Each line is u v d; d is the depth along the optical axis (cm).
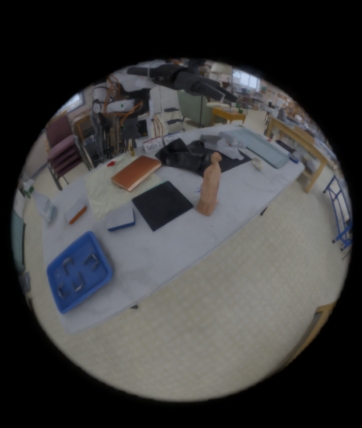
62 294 37.9
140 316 98.8
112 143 186.4
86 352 73.9
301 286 105.1
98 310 37.4
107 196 60.1
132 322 95.8
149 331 93.0
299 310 92.9
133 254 47.5
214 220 54.1
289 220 143.3
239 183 64.4
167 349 85.7
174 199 58.0
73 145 113.9
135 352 82.5
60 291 38.0
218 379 68.3
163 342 88.8
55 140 103.5
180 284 112.4
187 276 115.7
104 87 42.8
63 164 114.1
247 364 73.8
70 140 102.7
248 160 74.6
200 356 82.4
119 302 39.5
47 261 43.9
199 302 105.3
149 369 74.7
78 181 67.3
